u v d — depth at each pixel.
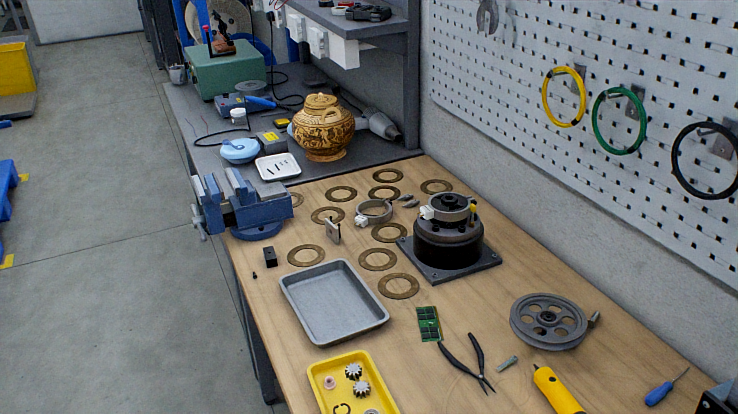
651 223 1.091
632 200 1.121
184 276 2.821
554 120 1.219
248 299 1.333
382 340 1.197
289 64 2.938
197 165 1.961
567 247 1.382
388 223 1.585
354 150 2.009
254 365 2.157
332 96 1.919
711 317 1.045
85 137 4.411
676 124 0.986
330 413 1.039
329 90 2.566
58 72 5.959
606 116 1.130
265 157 1.946
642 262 1.169
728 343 1.025
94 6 7.029
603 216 1.241
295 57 3.128
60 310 2.639
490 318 1.240
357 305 1.295
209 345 2.399
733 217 0.929
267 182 1.830
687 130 0.922
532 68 1.340
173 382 2.232
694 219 0.999
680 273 1.086
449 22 1.583
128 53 6.488
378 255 1.460
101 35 7.207
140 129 4.503
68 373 2.298
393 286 1.349
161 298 2.682
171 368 2.296
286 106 2.221
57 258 3.005
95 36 7.185
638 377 1.083
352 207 1.672
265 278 1.398
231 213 1.524
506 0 1.330
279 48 3.507
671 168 1.018
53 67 6.129
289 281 1.360
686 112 0.962
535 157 1.374
